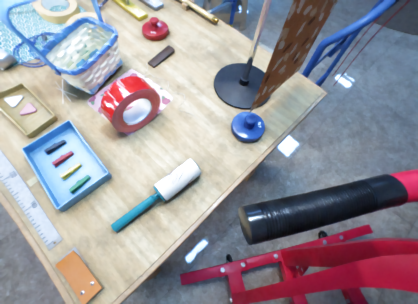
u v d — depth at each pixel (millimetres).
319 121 1630
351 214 212
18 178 502
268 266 1180
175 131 589
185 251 1187
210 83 671
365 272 496
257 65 718
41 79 638
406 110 1744
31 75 642
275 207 204
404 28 2193
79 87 594
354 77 1872
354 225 1304
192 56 716
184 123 602
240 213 218
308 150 1515
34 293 1061
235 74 680
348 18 2267
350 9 2339
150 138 574
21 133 556
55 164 519
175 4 839
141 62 690
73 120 583
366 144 1571
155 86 651
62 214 476
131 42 728
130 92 471
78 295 401
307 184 1404
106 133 572
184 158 555
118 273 435
